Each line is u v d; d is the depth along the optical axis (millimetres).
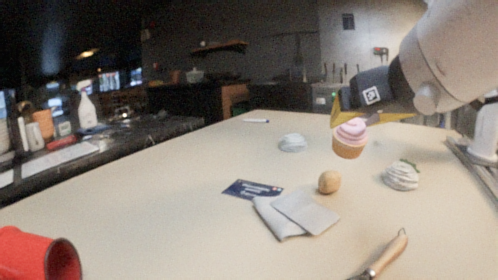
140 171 540
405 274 177
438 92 100
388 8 1672
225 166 553
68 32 3301
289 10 2332
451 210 253
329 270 220
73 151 607
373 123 289
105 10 2882
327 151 607
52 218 308
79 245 255
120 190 440
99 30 3948
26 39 2533
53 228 280
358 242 256
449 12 64
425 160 468
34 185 407
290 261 246
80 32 3612
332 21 2098
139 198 410
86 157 560
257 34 2674
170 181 483
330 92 1756
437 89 100
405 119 1607
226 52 3022
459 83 81
